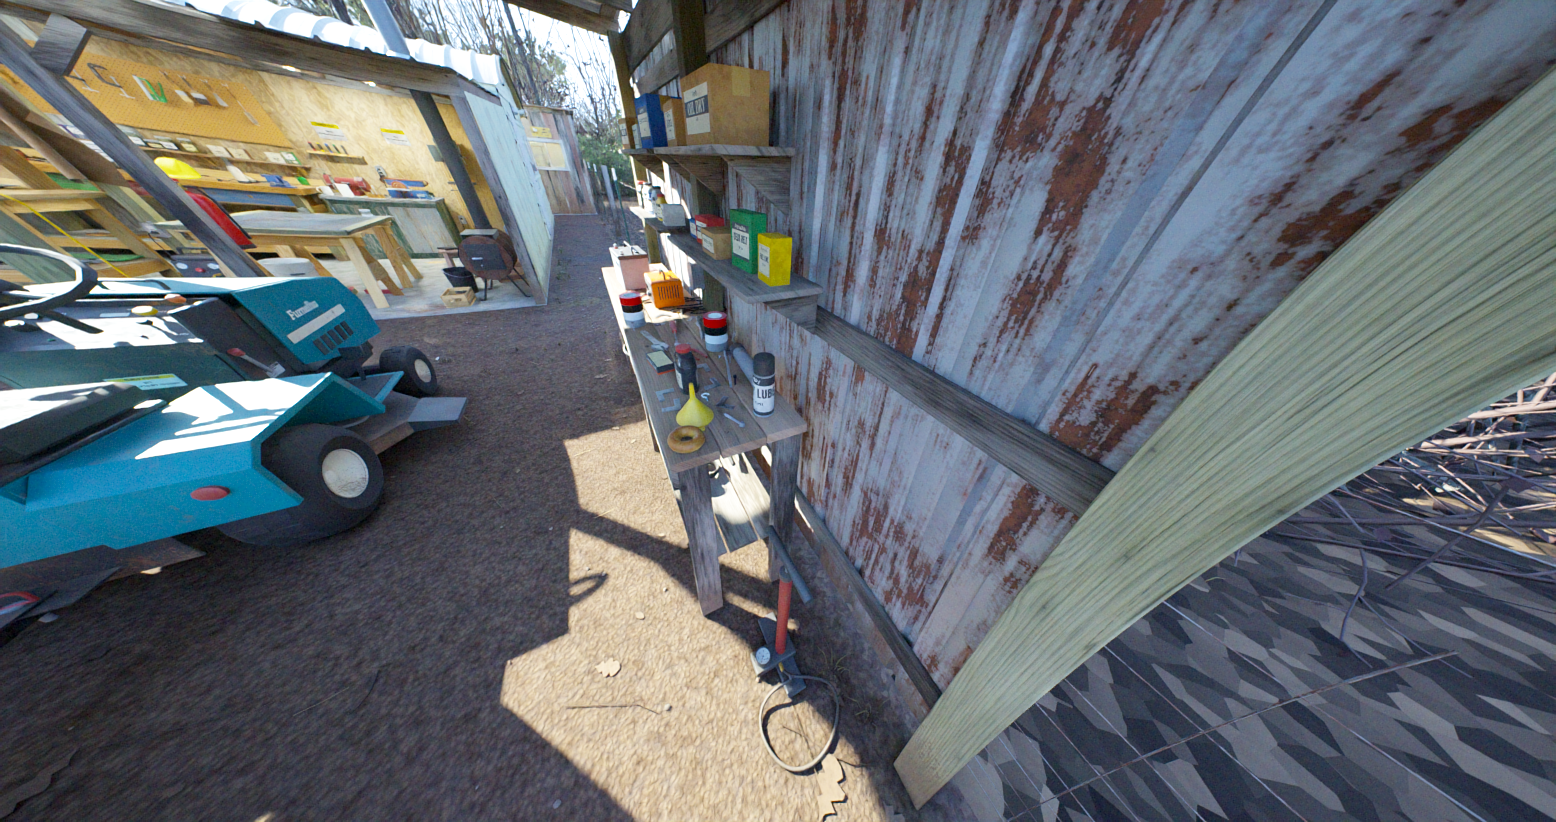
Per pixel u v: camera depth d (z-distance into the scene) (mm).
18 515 1233
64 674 1391
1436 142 314
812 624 1407
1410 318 271
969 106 569
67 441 1333
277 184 4945
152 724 1263
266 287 1959
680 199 2234
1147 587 420
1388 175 327
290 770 1148
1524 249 248
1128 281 451
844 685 1254
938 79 604
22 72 2773
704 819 1025
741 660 1308
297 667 1340
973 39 549
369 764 1140
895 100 697
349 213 5393
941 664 951
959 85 576
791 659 1300
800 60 904
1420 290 267
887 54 680
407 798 1083
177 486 1298
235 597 1541
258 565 1643
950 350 691
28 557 1288
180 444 1341
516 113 7092
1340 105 336
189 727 1247
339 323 2317
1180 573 393
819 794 1061
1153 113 412
